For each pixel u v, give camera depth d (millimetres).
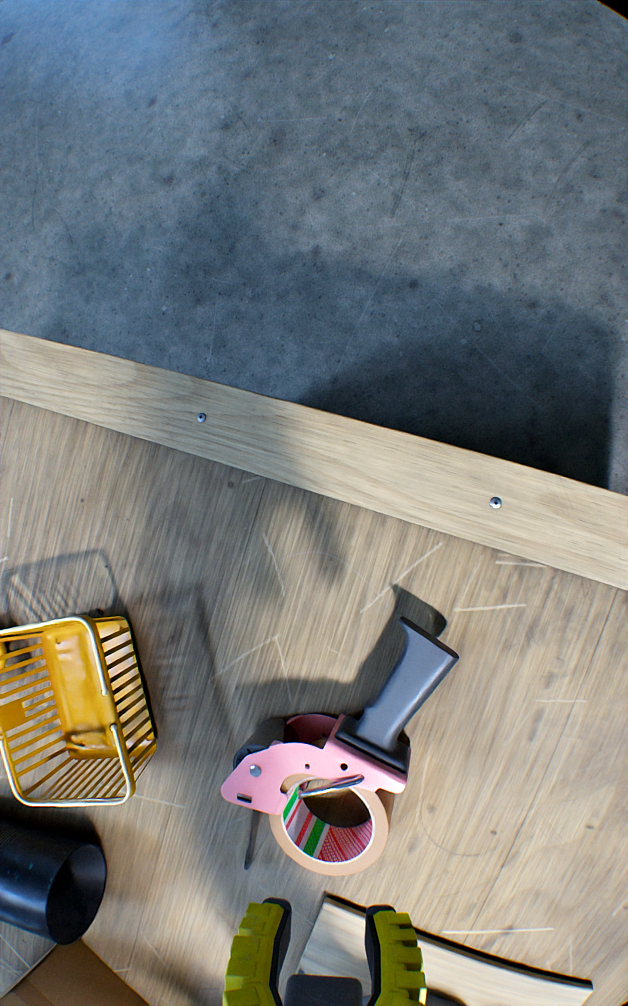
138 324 1330
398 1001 158
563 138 1044
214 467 479
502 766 413
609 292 1030
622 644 388
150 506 498
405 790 435
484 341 1103
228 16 1257
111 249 1353
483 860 417
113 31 1360
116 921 520
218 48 1265
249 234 1245
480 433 1108
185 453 487
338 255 1186
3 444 546
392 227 1152
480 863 417
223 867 482
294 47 1208
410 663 389
